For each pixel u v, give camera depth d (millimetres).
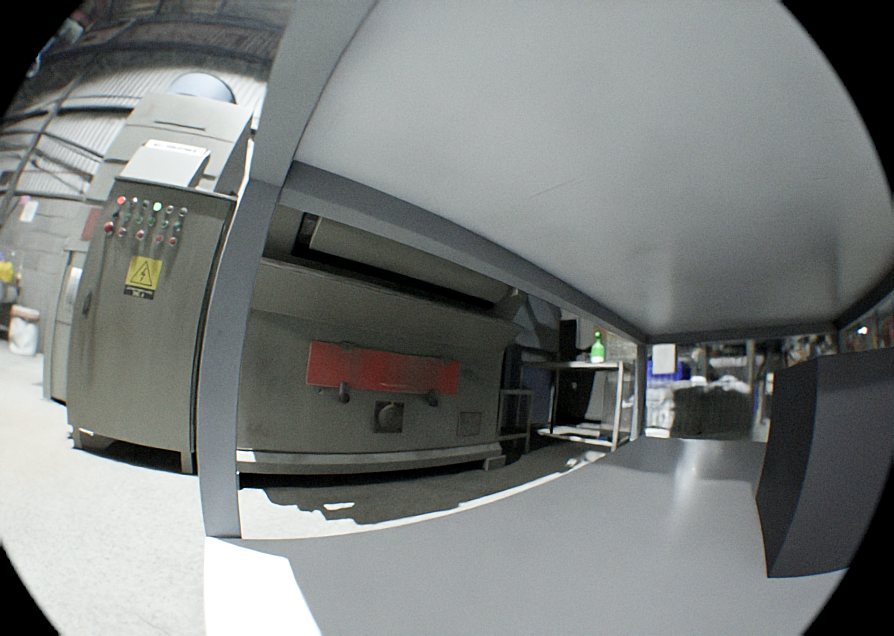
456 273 1120
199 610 220
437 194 397
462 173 343
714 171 204
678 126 174
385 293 994
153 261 671
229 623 113
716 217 280
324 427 979
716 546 196
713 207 264
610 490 508
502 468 1414
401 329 1163
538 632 155
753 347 1151
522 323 2571
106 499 335
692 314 750
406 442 1168
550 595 210
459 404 1343
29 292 851
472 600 213
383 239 920
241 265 283
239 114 1204
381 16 133
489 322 1297
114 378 566
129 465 555
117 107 1285
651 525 321
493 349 1477
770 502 174
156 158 663
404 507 882
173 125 958
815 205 121
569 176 310
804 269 256
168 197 689
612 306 825
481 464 1405
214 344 262
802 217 160
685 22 65
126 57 1079
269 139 223
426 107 238
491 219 450
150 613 143
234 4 1692
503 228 474
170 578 253
